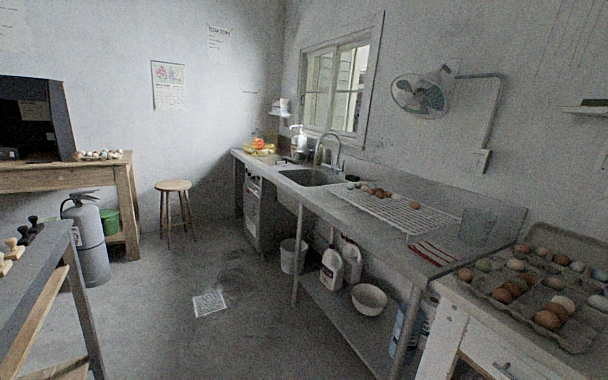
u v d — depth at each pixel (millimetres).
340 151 1947
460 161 1258
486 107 1138
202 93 2524
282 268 2202
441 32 1280
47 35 1896
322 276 1708
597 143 862
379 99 1668
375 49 1644
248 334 1576
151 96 2327
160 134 2458
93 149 2243
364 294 1595
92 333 1136
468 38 1176
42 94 1704
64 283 1887
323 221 2392
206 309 1740
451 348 790
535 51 978
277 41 2718
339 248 2210
